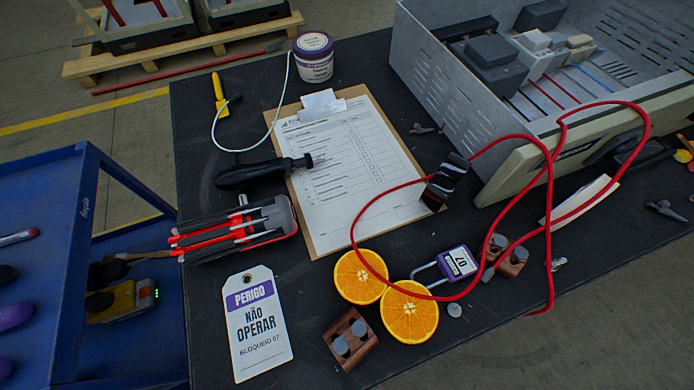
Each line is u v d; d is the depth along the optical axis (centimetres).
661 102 35.2
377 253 39.5
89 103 179.2
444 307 35.5
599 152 39.5
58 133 165.5
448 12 57.6
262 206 38.9
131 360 62.5
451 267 36.2
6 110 178.0
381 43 67.1
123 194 141.0
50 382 32.5
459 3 56.9
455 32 59.3
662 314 104.8
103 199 139.8
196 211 44.0
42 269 42.3
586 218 41.3
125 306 62.3
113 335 65.3
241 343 33.9
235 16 192.2
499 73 48.1
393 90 57.9
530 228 40.8
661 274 112.5
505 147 38.3
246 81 60.9
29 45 218.2
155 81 189.2
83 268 42.4
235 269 38.9
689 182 44.1
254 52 199.3
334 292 36.8
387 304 33.0
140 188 65.6
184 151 50.7
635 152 33.5
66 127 168.1
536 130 44.9
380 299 36.2
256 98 57.8
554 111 53.0
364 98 56.3
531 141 34.1
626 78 57.4
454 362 98.7
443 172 35.7
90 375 61.2
